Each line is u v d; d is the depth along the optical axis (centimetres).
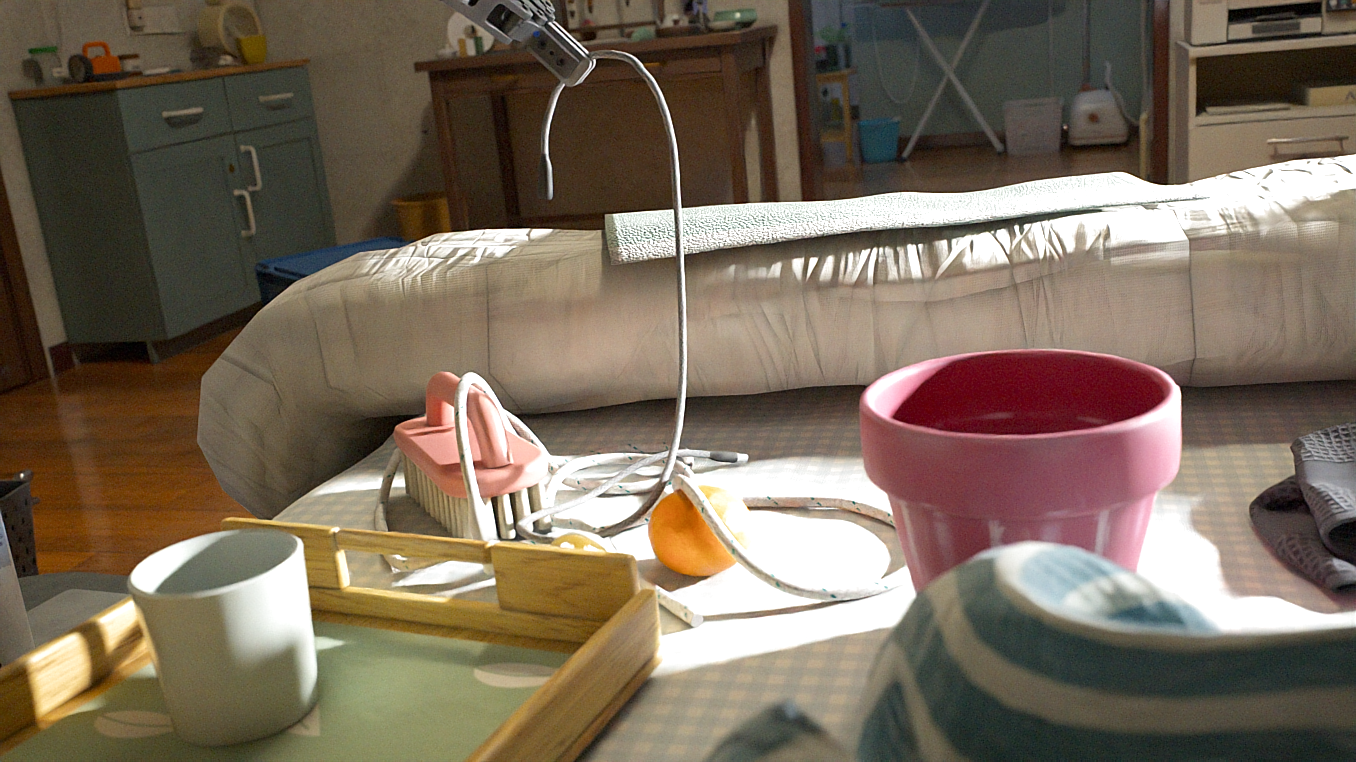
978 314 95.2
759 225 98.7
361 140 486.7
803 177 447.3
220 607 57.9
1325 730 30.6
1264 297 90.9
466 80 413.7
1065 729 33.2
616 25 440.3
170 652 58.7
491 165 476.7
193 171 391.4
